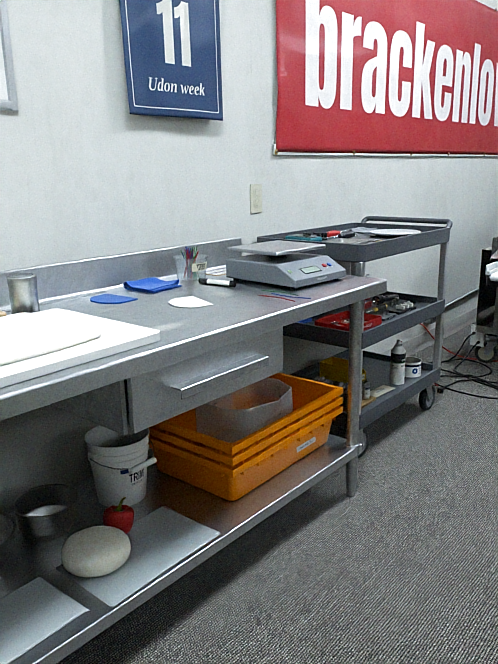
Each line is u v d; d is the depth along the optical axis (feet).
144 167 6.534
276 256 6.515
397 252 7.699
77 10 5.659
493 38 13.066
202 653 4.856
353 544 6.221
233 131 7.489
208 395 4.671
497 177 14.660
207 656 4.826
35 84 5.460
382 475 7.597
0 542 5.180
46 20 5.446
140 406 4.156
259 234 8.176
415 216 11.640
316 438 6.772
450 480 7.447
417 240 8.083
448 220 9.064
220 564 5.945
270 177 8.166
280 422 6.015
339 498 7.089
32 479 6.074
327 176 9.184
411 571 5.792
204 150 7.166
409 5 10.166
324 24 8.482
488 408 9.619
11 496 5.923
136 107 6.187
